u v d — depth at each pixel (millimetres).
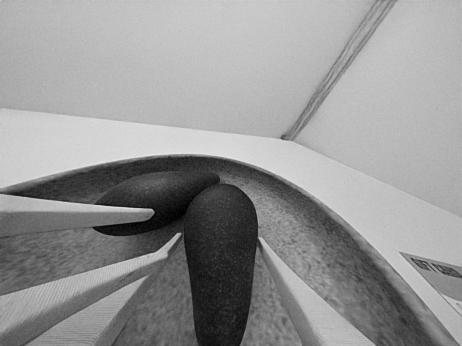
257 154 351
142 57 336
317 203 90
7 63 312
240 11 295
